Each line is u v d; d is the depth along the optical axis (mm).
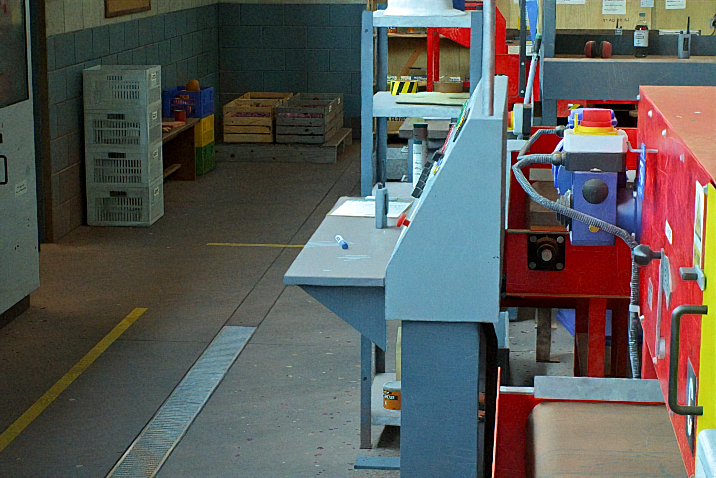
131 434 5558
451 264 3881
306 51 13782
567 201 3048
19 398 5991
